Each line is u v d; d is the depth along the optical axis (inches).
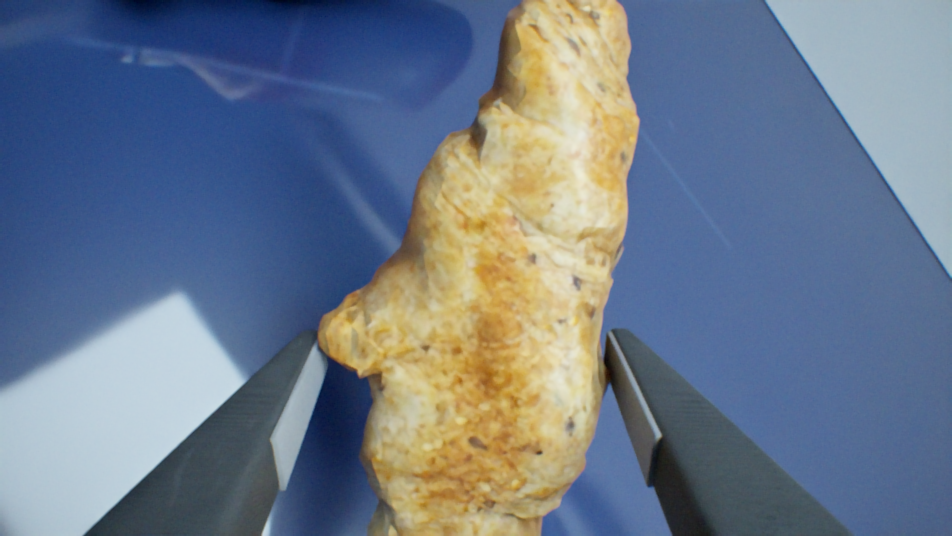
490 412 4.83
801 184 15.81
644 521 10.06
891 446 14.06
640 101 13.63
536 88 4.48
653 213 12.63
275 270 8.41
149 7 8.74
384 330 4.95
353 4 10.56
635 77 13.82
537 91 4.48
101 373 7.04
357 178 9.50
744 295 13.22
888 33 16.35
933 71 16.07
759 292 13.51
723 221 13.70
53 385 6.79
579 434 4.79
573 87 4.47
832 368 13.92
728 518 3.44
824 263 15.15
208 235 8.12
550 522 9.22
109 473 6.78
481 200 4.67
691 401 4.52
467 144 4.89
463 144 4.90
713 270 12.98
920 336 16.28
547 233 4.61
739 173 14.61
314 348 5.34
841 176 16.98
